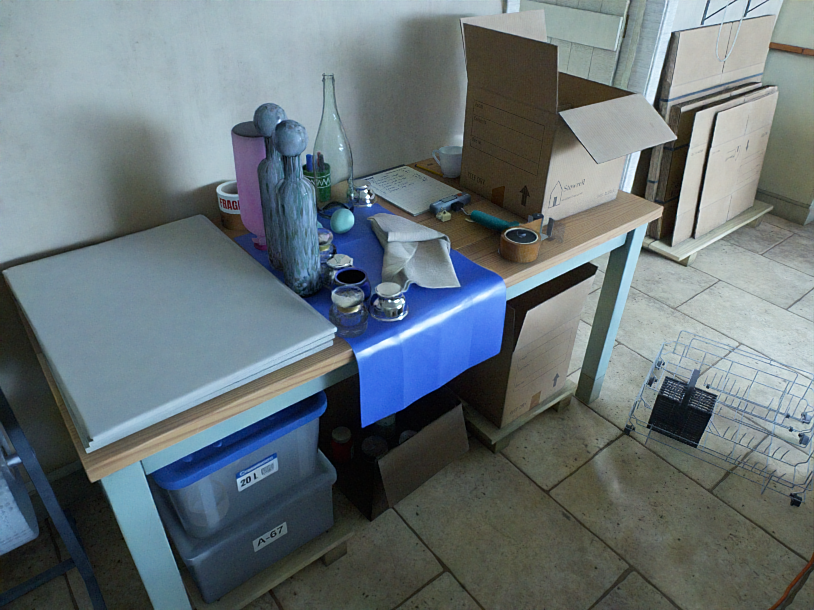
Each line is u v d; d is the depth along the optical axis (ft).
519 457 6.363
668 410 6.362
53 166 4.329
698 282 9.371
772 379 7.507
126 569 5.216
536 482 6.100
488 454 6.388
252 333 3.719
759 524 5.751
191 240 4.676
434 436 5.490
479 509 5.814
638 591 5.165
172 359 3.496
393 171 6.153
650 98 8.830
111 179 4.623
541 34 5.774
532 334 5.760
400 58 5.787
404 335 3.988
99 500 5.793
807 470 6.026
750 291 9.192
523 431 6.673
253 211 4.456
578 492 6.007
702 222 9.870
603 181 5.504
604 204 5.668
